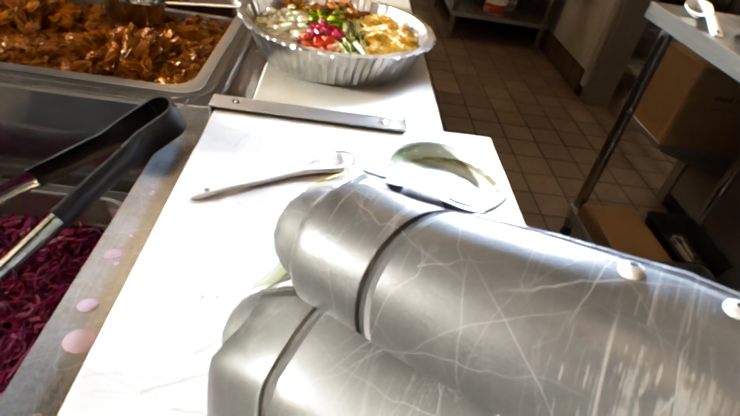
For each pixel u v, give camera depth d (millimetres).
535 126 2715
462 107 2767
